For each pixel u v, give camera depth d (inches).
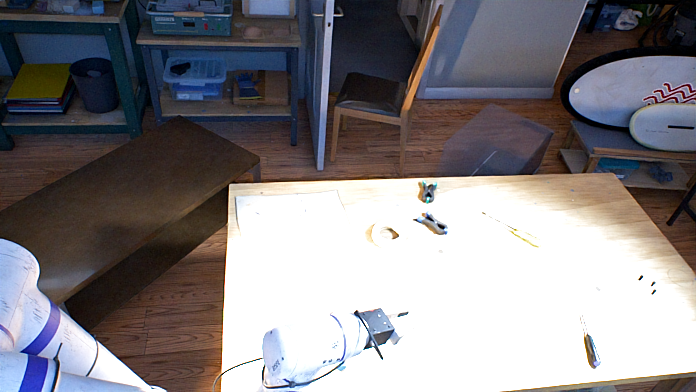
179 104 131.22
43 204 91.36
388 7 216.43
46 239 85.62
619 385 95.27
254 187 75.45
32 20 106.26
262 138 140.85
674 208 135.08
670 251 73.69
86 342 35.96
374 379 54.84
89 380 30.62
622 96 128.25
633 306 65.59
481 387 55.33
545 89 169.61
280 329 38.05
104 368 37.19
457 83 163.15
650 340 61.97
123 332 93.74
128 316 96.26
